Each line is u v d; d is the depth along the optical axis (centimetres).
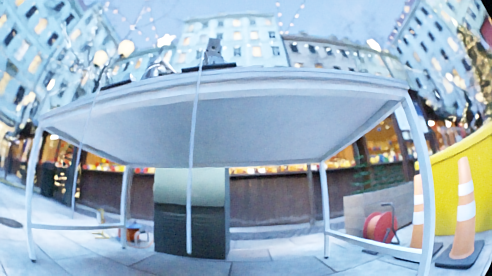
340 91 37.1
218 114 55.3
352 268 62.8
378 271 47.9
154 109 50.6
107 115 51.6
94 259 64.0
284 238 172.3
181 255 111.0
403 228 91.7
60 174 265.5
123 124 59.2
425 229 22.5
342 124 61.8
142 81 43.2
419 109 168.4
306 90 37.9
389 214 77.1
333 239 133.3
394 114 166.7
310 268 78.8
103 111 43.3
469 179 19.6
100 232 128.2
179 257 107.4
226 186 136.5
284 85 37.9
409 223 95.6
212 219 120.4
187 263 96.4
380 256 63.3
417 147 30.8
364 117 55.2
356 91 36.3
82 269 46.3
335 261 80.1
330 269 70.6
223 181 128.2
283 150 93.7
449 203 39.8
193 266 91.9
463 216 17.7
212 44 56.8
